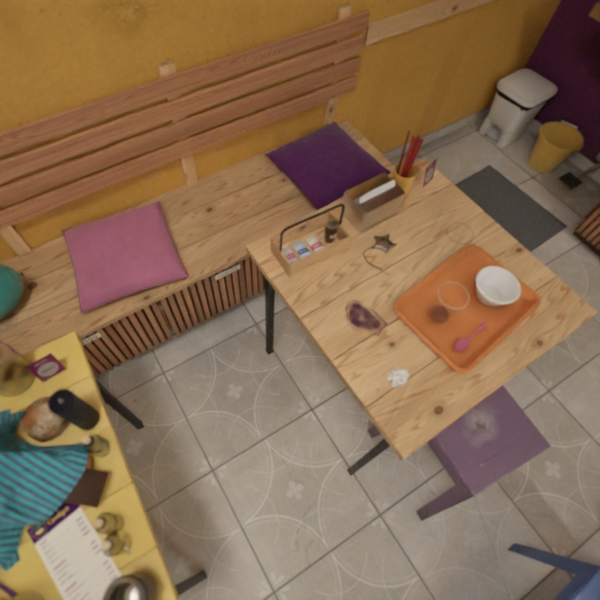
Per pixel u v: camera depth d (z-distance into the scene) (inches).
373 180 48.98
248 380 71.29
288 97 65.16
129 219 61.59
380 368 41.39
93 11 44.09
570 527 61.23
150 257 58.29
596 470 65.10
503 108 93.74
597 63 84.64
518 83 90.53
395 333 43.24
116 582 28.55
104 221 61.46
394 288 45.84
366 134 85.51
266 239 48.79
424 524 61.14
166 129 58.06
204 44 53.21
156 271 57.70
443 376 41.08
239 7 51.91
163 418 68.02
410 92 82.51
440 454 50.11
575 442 67.11
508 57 90.94
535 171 96.27
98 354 63.42
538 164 94.76
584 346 75.20
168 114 56.43
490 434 50.06
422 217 50.74
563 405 69.99
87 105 49.88
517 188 93.31
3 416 34.48
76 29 44.54
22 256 62.42
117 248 58.89
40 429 36.05
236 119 65.15
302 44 59.03
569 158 97.77
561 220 89.31
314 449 66.04
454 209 51.44
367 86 74.82
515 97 89.56
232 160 71.45
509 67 94.18
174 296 62.97
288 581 57.63
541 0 81.86
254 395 70.06
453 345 42.60
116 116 54.41
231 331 75.67
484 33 80.50
